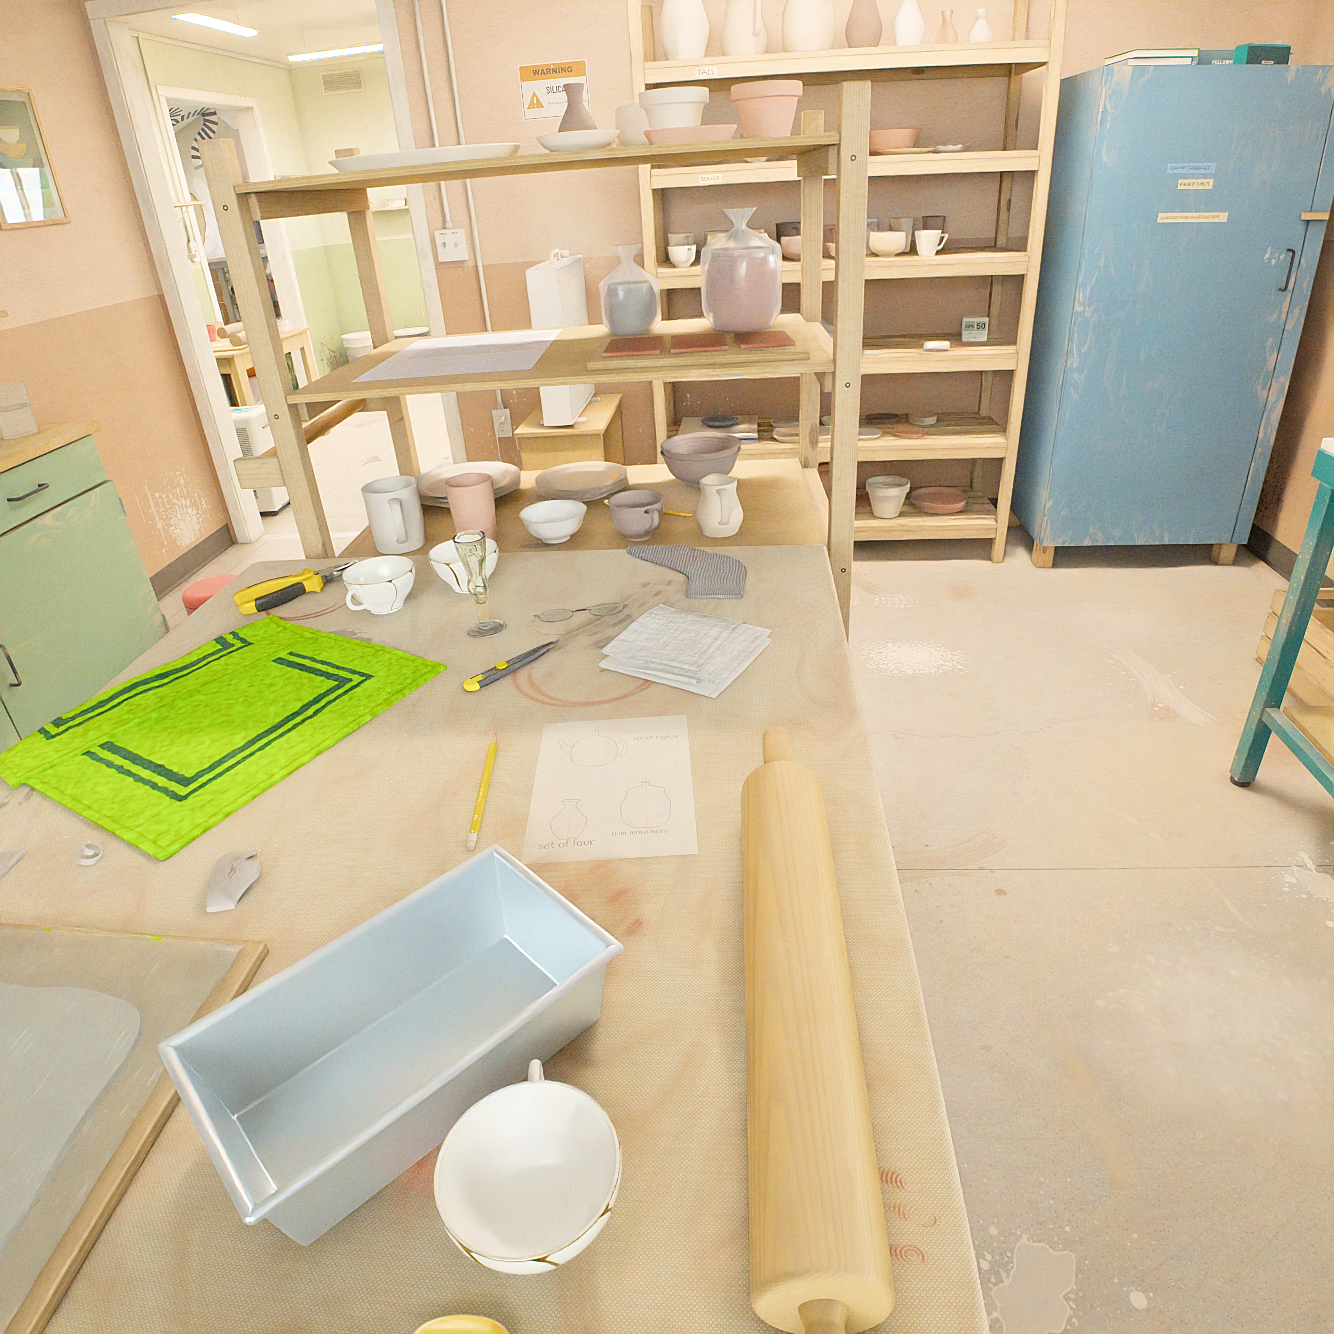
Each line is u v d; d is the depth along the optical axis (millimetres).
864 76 2845
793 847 608
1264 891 1723
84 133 2975
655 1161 481
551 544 1496
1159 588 2970
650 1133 496
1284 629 1814
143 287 3330
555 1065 540
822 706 886
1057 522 3047
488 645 1050
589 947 549
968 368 2896
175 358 3540
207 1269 437
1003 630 2773
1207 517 2988
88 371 3042
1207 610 2807
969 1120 1352
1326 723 1805
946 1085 1409
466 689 952
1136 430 2861
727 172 2659
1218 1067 1391
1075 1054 1439
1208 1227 1171
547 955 595
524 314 3359
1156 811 1964
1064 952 1632
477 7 2847
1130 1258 1147
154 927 663
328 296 6998
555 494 1707
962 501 3324
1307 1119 1294
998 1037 1482
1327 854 1798
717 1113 505
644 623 1048
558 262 2926
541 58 2913
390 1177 472
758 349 1309
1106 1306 1097
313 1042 544
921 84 2861
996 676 2530
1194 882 1762
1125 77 2359
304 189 1308
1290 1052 1400
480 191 3146
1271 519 3068
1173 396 2794
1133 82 2363
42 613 2300
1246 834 1873
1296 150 2402
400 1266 436
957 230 3082
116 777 842
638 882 680
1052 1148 1299
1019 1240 1184
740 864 691
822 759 807
